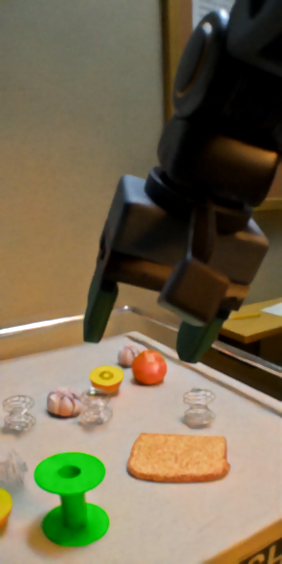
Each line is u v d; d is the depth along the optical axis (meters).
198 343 0.338
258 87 0.233
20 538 0.438
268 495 0.497
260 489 0.509
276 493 0.499
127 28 0.901
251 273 0.302
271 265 1.259
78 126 0.896
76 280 0.963
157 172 0.291
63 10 0.822
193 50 0.243
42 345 0.951
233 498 0.497
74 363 0.887
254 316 1.130
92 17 0.856
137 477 0.542
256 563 0.485
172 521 0.465
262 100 0.238
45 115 0.856
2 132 0.820
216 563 0.417
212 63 0.225
